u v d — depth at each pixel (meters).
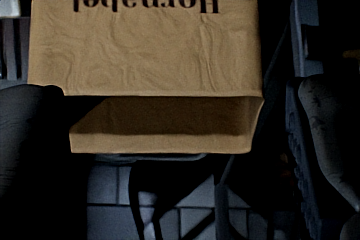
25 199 0.143
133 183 1.214
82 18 0.680
